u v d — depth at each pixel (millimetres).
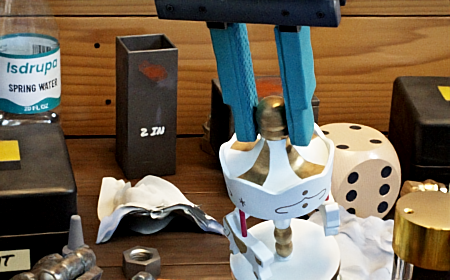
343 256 967
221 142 1174
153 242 1039
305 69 700
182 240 1045
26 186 940
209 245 1038
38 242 951
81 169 1179
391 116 1180
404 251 782
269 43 1238
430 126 1066
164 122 1148
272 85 1135
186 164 1199
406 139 1107
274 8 656
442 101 1112
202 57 1235
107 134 1257
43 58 1101
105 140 1250
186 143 1250
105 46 1218
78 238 872
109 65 1226
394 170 1059
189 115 1260
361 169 1042
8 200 930
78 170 1176
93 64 1224
